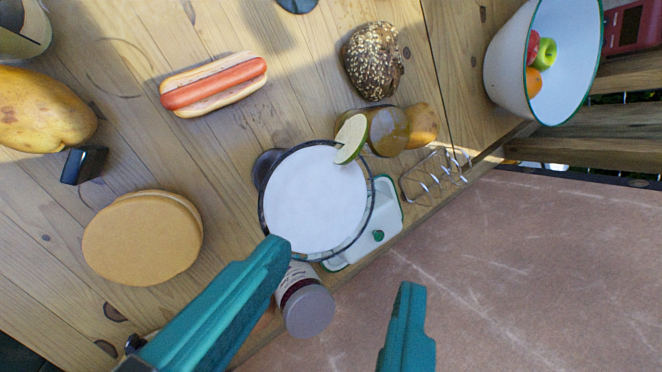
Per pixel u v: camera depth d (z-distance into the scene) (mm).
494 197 578
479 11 480
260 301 116
